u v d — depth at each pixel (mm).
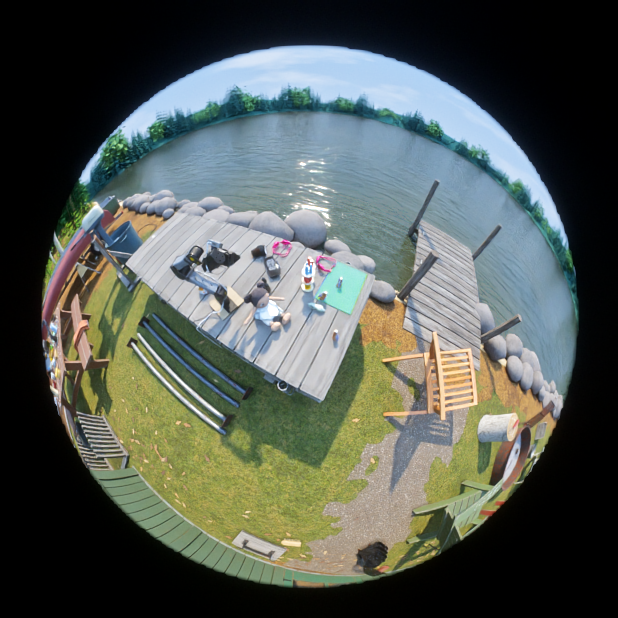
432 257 1297
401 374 1453
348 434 1229
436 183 1797
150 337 1481
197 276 863
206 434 1152
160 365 1367
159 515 486
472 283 2015
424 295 1838
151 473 850
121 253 1364
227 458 1082
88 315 1456
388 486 999
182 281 1159
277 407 1310
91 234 972
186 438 1107
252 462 1090
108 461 684
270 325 998
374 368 1476
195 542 425
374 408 1323
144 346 1430
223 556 406
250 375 1411
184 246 1335
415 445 1159
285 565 516
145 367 1335
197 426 1172
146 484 755
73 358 1134
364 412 1310
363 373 1456
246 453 1120
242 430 1204
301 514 889
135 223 2548
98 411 964
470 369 1103
